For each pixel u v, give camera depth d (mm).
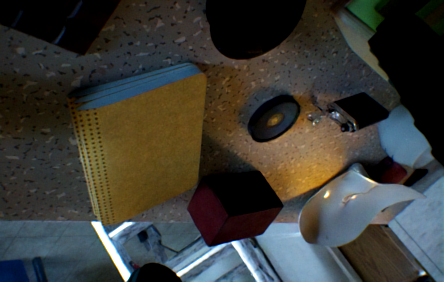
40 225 1829
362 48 352
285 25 304
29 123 284
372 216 677
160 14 273
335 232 658
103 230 1602
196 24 293
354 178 605
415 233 884
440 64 71
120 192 350
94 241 2116
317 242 641
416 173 745
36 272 1936
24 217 347
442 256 846
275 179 515
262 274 1512
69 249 2060
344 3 339
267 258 2538
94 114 278
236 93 365
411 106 73
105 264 2327
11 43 239
